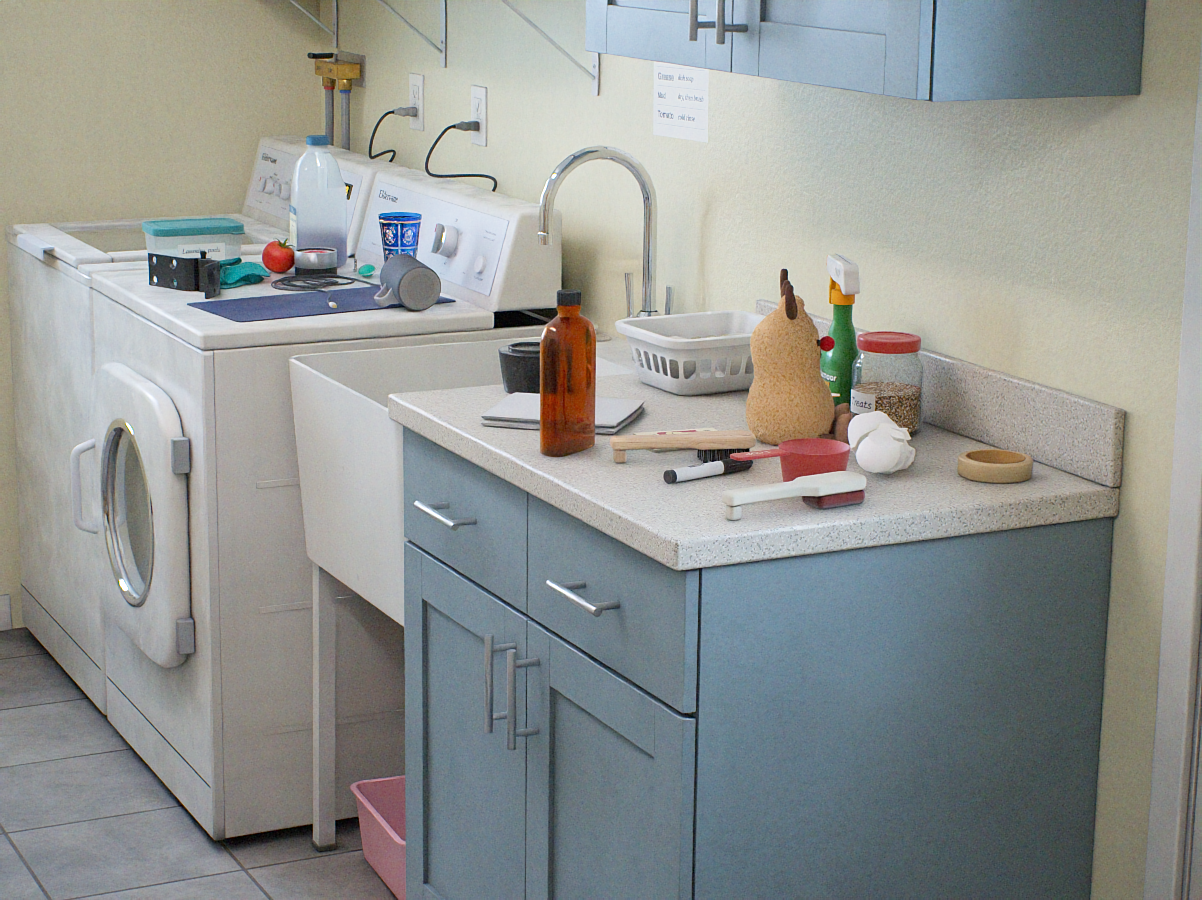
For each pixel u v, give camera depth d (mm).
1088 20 2904
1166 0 2906
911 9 2816
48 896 4043
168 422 4157
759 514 2905
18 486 5350
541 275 4282
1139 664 3066
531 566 3209
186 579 4199
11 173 5268
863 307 3569
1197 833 2996
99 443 4526
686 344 3513
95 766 4637
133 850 4239
